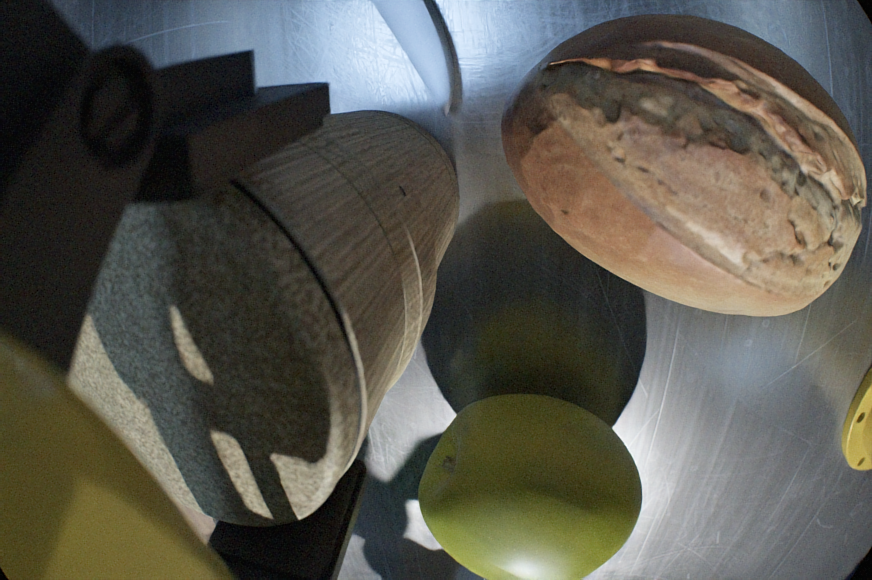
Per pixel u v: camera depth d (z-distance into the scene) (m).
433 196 0.145
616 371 0.210
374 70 0.178
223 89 0.051
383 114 0.171
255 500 0.081
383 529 0.293
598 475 0.157
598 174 0.116
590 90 0.115
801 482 0.214
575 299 0.200
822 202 0.092
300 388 0.065
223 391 0.070
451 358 0.225
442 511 0.166
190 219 0.058
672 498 0.236
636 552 0.262
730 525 0.239
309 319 0.063
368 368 0.077
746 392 0.199
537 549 0.150
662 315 0.194
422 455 0.255
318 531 0.093
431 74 0.166
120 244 0.063
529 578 0.156
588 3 0.150
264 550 0.087
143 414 0.079
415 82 0.177
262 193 0.067
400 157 0.133
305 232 0.070
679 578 0.270
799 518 0.227
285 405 0.068
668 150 0.102
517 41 0.163
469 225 0.197
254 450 0.074
